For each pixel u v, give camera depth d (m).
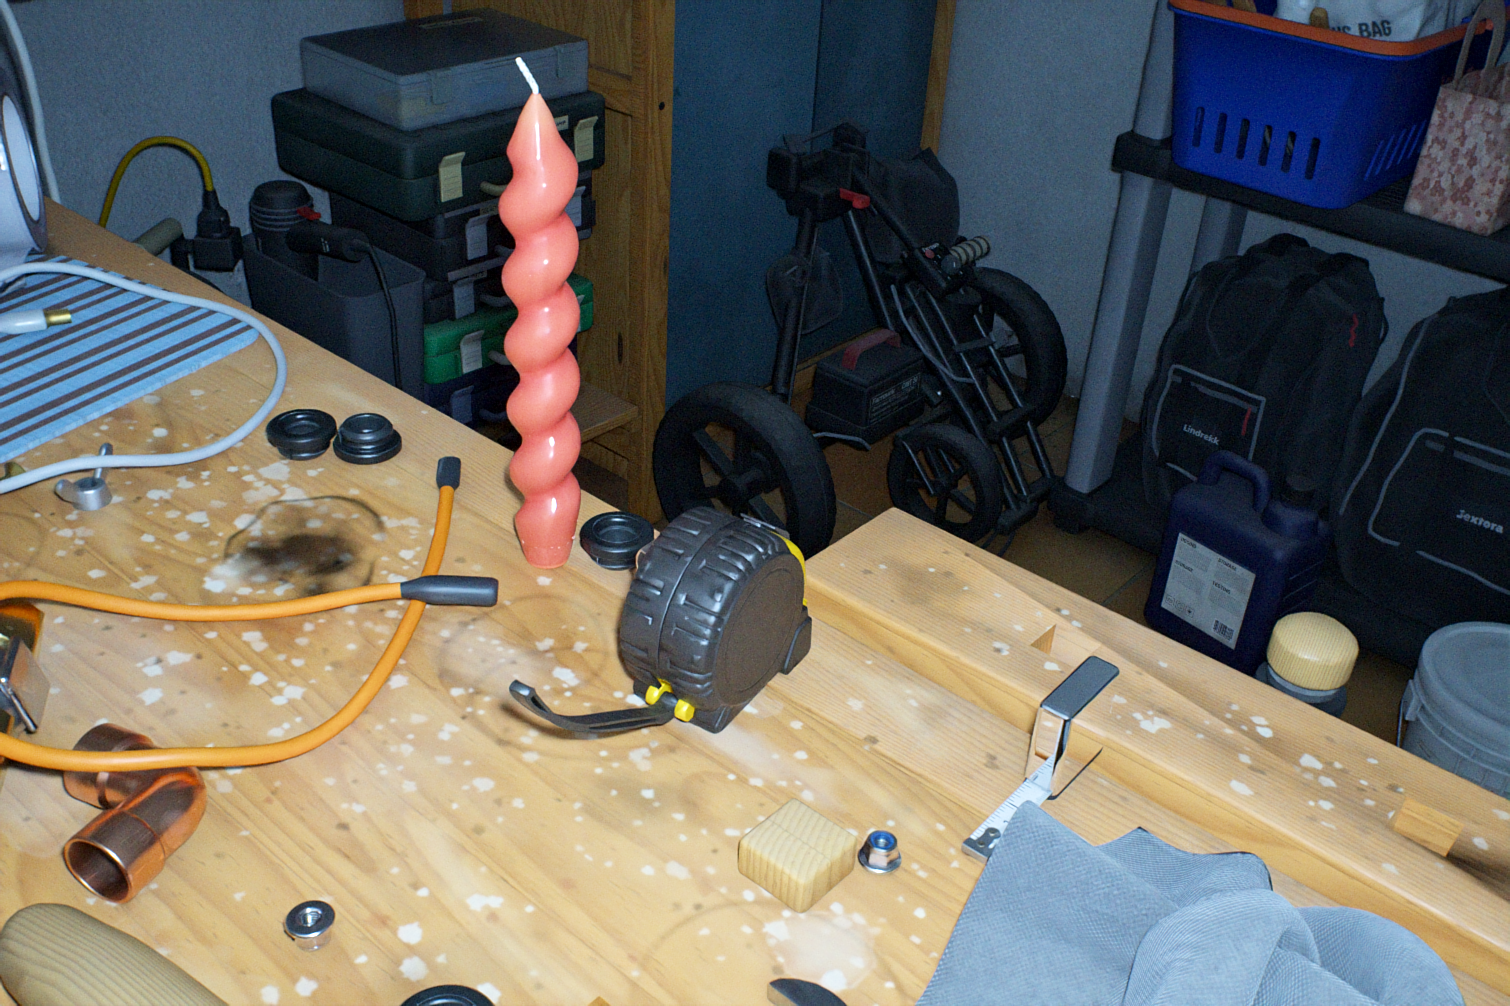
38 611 0.507
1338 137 1.674
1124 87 2.368
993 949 0.412
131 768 0.434
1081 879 0.401
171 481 0.623
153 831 0.424
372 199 1.728
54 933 0.383
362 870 0.442
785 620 0.514
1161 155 1.907
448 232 1.785
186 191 1.972
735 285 2.336
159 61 1.871
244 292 2.102
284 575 0.569
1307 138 1.700
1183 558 1.955
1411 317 2.198
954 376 2.196
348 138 1.713
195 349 0.723
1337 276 2.011
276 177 2.069
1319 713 0.534
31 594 0.502
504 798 0.472
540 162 0.493
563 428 0.554
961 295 2.257
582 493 0.635
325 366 0.722
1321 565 1.911
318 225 1.752
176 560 0.574
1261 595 1.873
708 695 0.485
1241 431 2.009
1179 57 1.767
